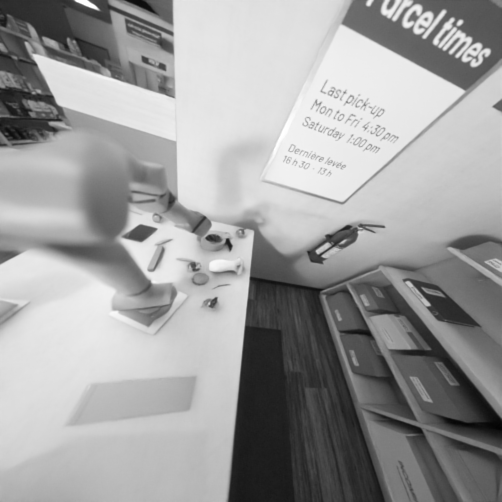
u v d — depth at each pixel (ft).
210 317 1.435
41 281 1.284
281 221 2.770
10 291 1.178
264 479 2.282
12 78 6.354
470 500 1.819
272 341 3.802
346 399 3.335
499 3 0.981
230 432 0.948
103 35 16.803
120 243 0.527
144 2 9.434
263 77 1.336
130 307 1.019
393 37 1.108
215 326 1.387
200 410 0.983
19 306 1.118
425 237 2.869
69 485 0.703
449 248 2.730
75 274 1.399
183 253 1.936
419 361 2.596
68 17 16.003
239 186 2.237
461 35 1.083
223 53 1.242
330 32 1.109
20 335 1.017
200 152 1.883
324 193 2.196
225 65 1.294
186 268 1.692
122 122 1.691
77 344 1.058
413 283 3.060
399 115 1.454
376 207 2.384
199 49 1.234
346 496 2.384
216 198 2.442
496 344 2.492
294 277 4.723
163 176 0.860
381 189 2.130
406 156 1.772
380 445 2.626
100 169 0.281
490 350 2.349
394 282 3.132
